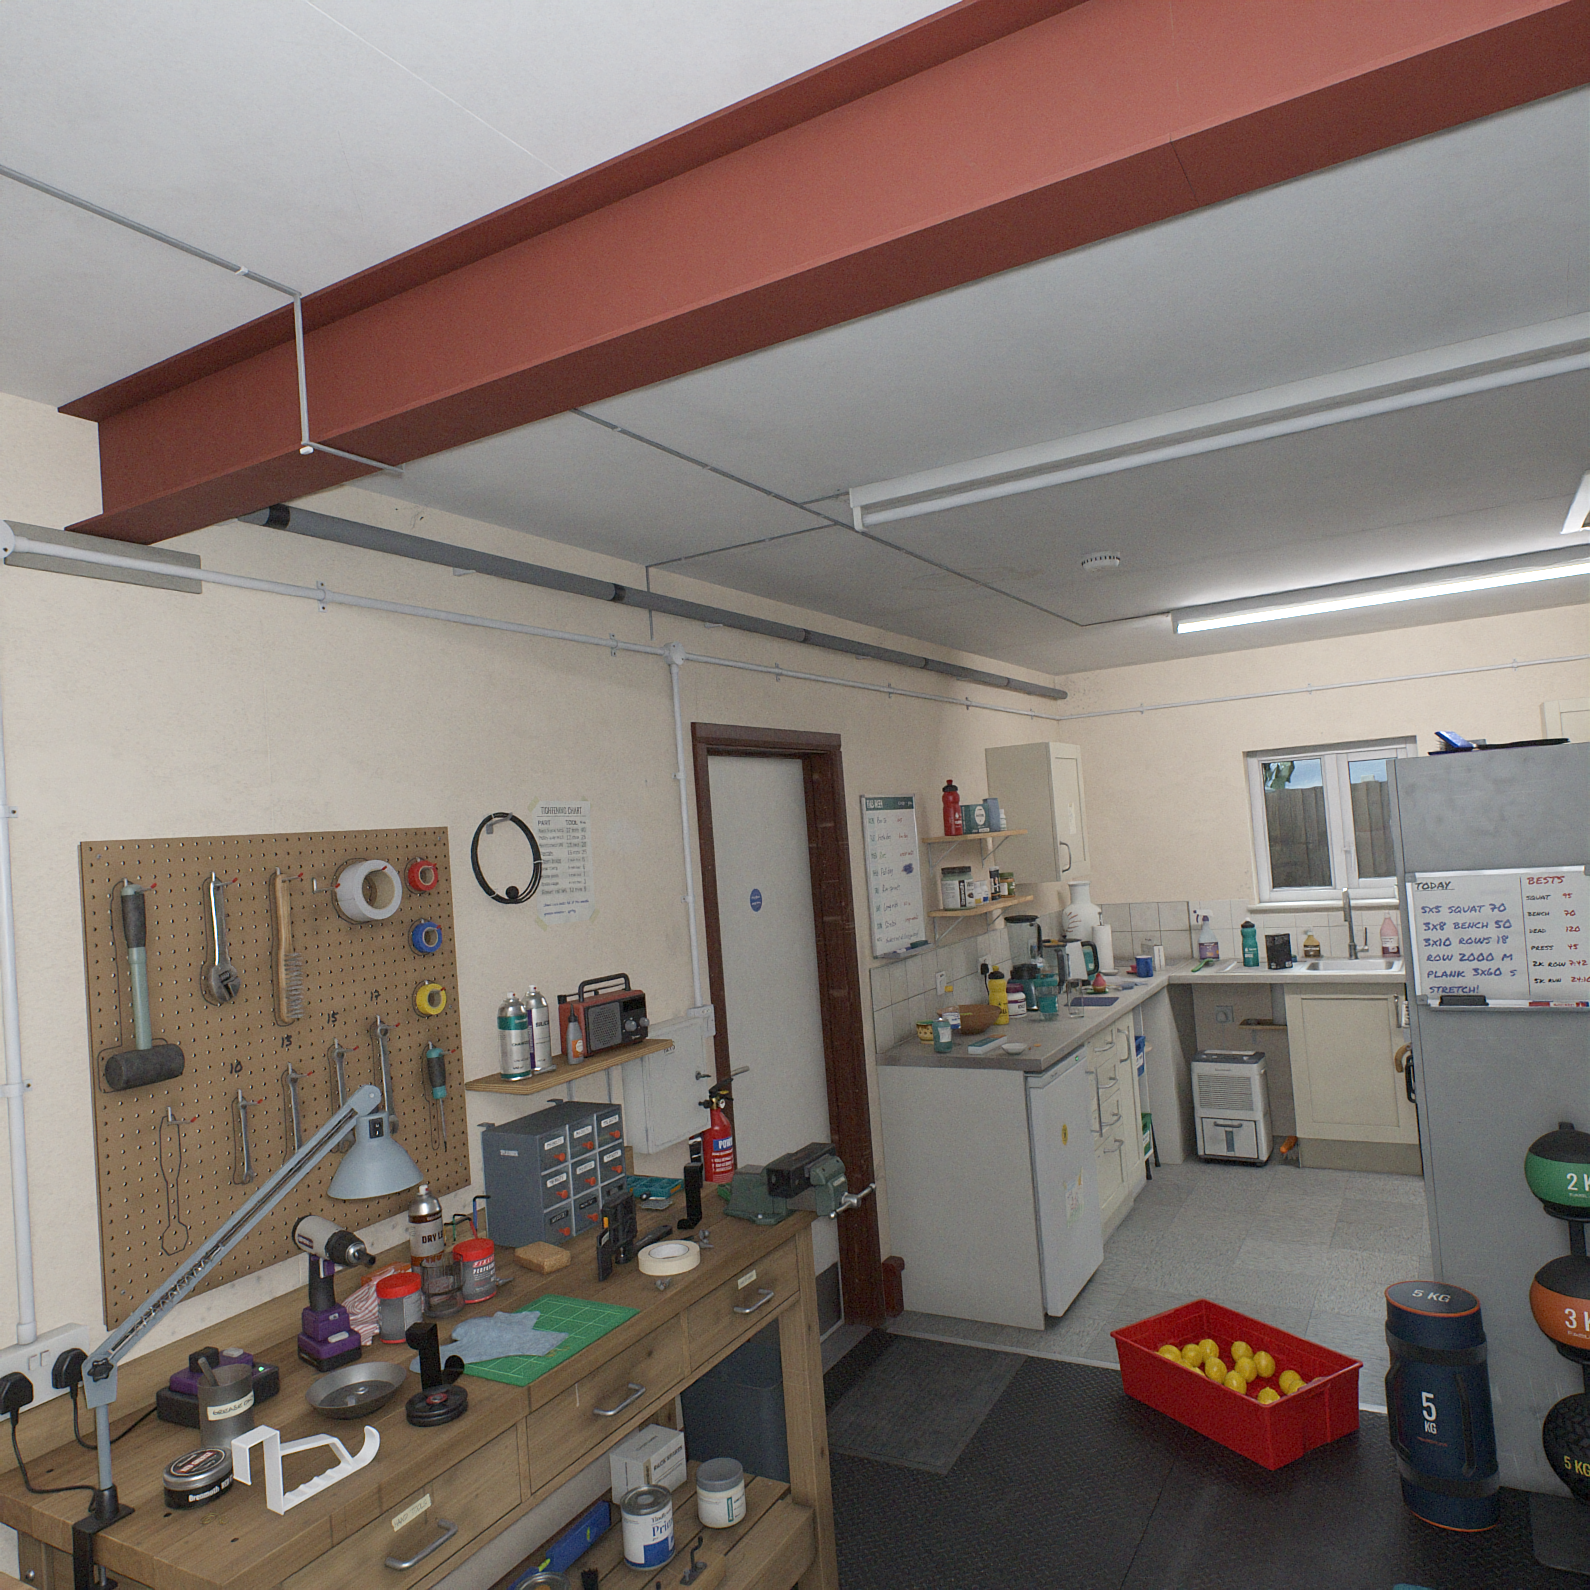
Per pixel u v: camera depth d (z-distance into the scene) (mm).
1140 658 6027
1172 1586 2572
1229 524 3264
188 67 1114
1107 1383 3507
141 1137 1869
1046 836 5296
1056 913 6153
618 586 3001
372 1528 1578
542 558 2861
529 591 2810
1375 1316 3819
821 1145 2562
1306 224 1585
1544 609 5365
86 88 1132
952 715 5127
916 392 2091
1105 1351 3716
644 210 1367
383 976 2309
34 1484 1619
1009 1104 3953
